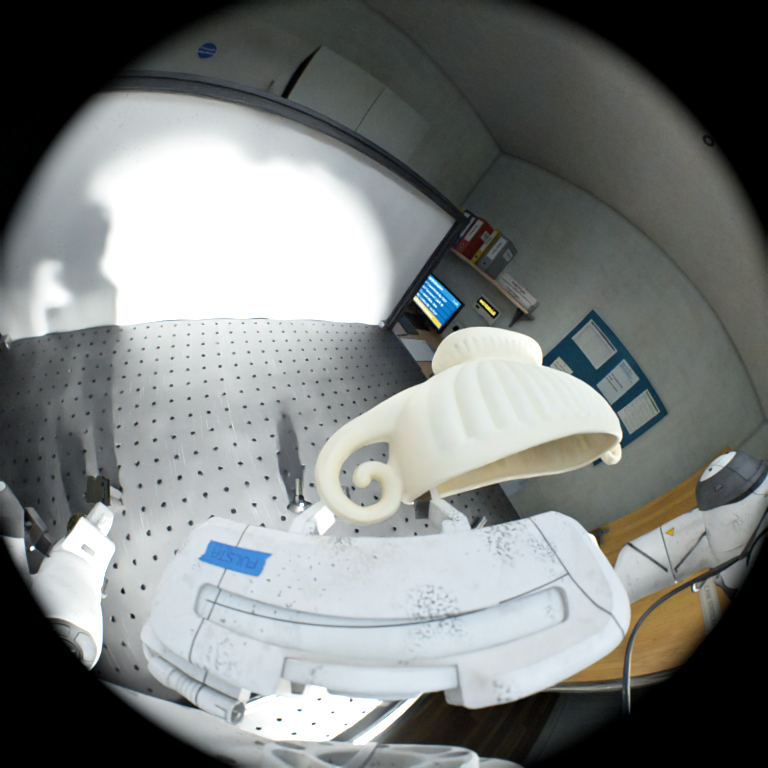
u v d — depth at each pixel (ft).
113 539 0.556
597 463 3.637
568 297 3.867
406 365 3.584
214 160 0.924
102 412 0.918
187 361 1.665
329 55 0.851
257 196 1.405
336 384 2.544
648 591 0.322
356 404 2.508
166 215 1.024
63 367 0.723
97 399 0.913
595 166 1.865
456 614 0.164
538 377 0.448
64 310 0.704
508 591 0.172
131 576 0.502
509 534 0.253
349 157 1.478
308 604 0.177
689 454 1.888
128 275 1.109
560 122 1.502
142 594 0.478
